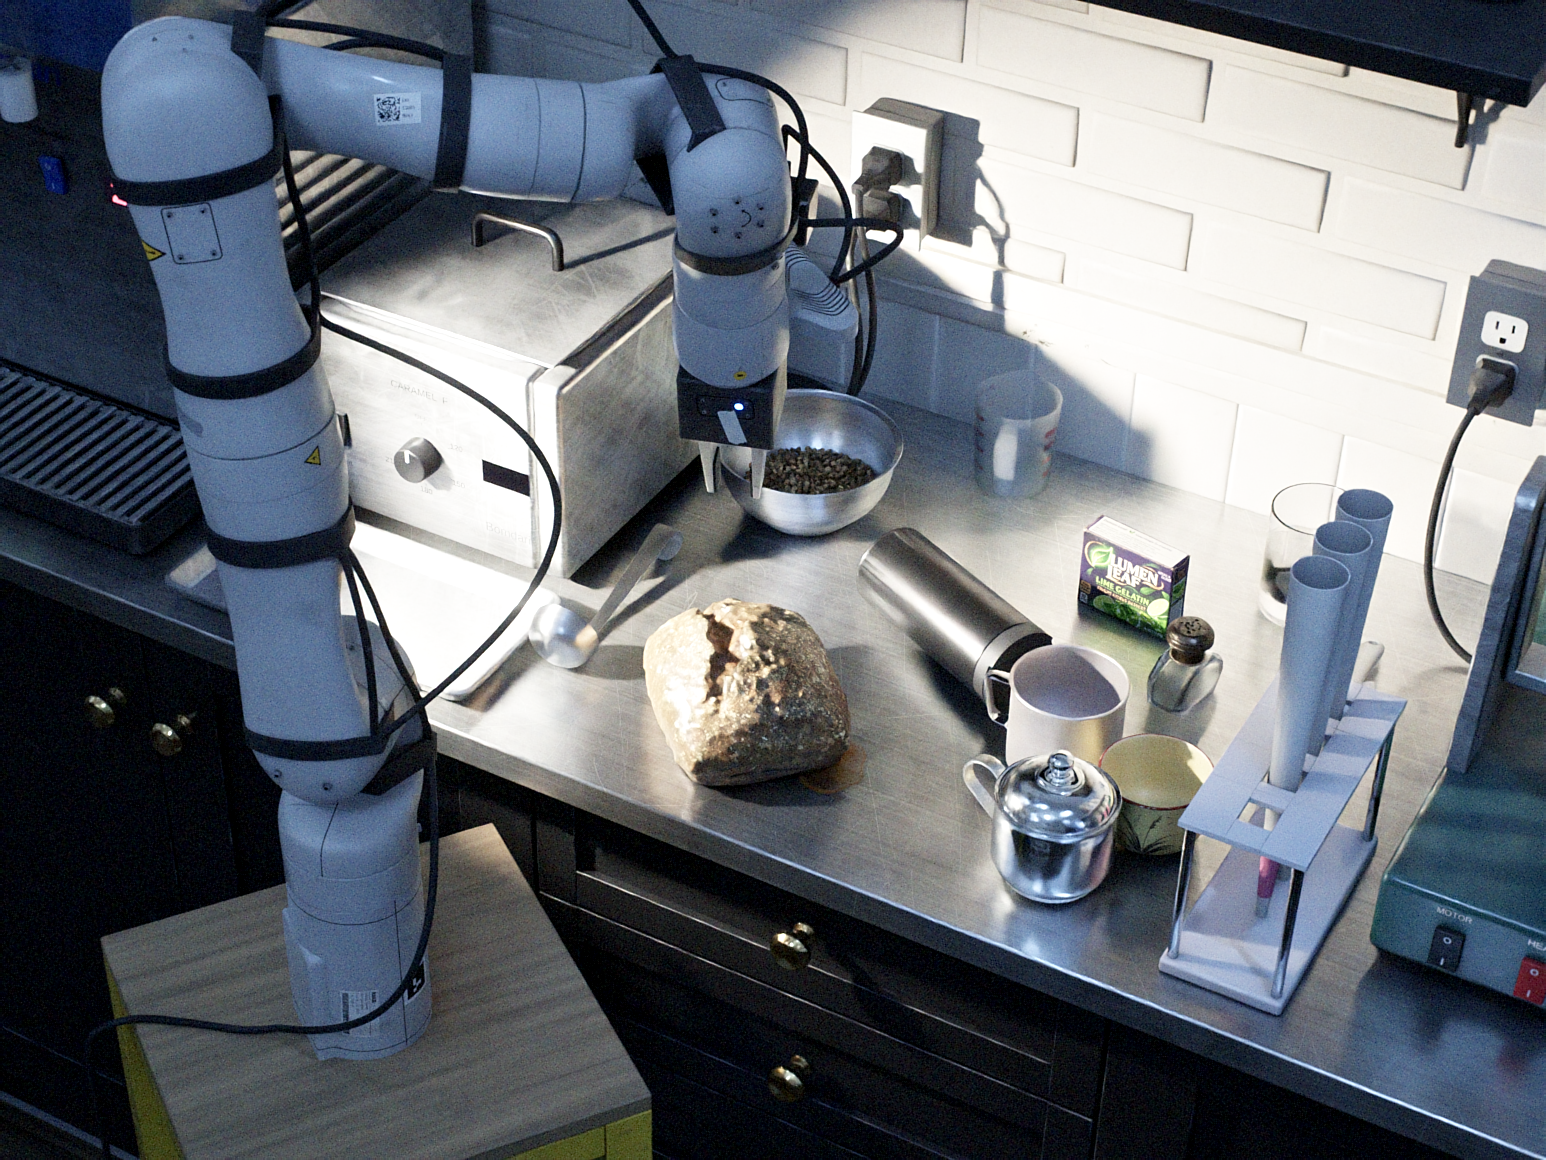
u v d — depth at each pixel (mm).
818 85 2343
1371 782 2062
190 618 2209
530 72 2499
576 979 1977
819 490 2303
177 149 1480
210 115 1476
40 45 2104
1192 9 1877
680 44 2393
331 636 1680
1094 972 1898
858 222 1672
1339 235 2165
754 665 2030
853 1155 2194
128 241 2284
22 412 2387
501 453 2184
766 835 2008
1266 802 1830
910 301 2410
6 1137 2962
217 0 2121
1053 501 2352
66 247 2328
